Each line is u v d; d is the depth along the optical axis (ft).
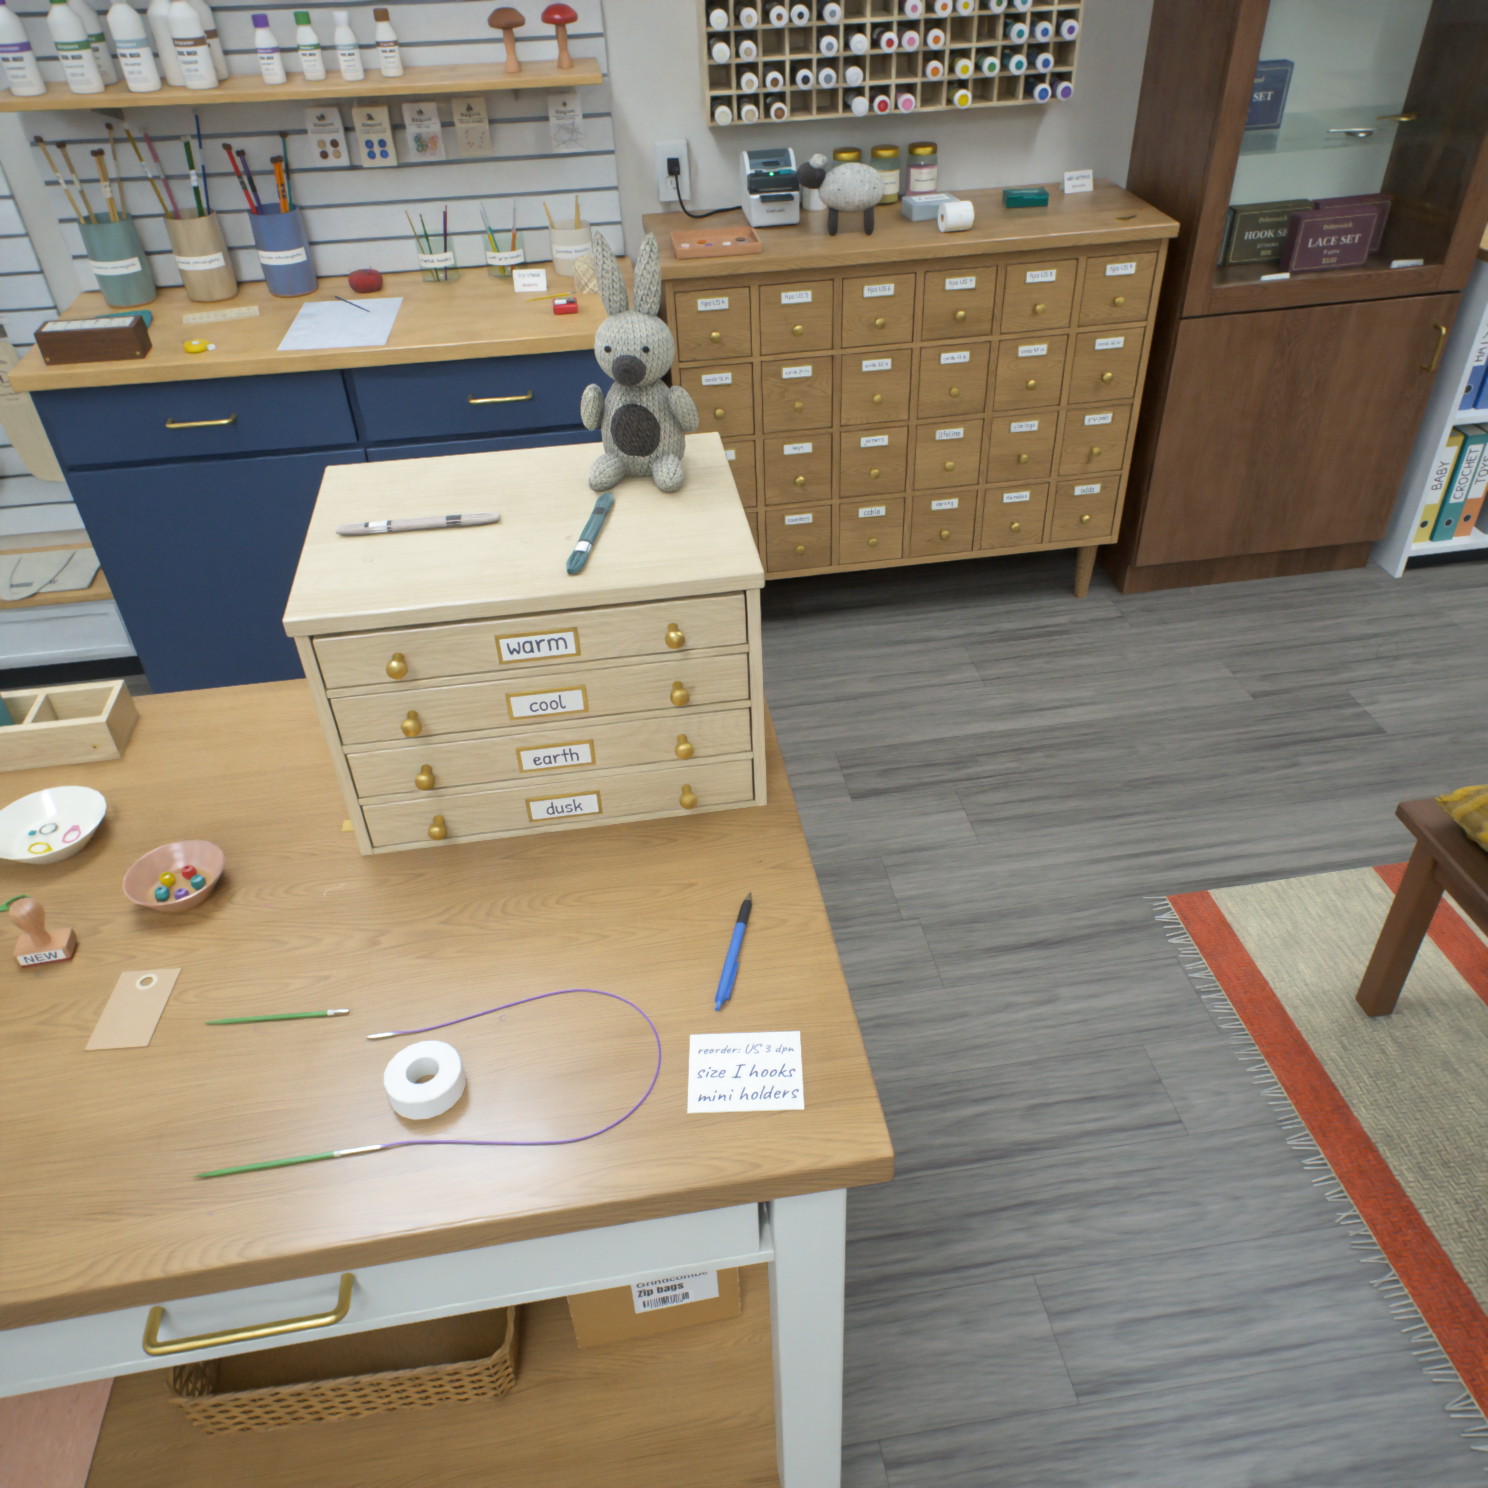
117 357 7.947
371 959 3.571
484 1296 3.319
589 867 3.852
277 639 9.233
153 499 8.458
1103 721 9.293
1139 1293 5.767
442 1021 3.379
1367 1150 6.317
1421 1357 5.517
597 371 8.398
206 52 7.884
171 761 4.355
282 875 3.867
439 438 8.567
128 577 8.765
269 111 8.575
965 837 8.302
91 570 9.809
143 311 8.619
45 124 8.434
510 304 8.685
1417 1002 7.063
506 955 3.566
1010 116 9.394
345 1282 3.135
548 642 3.555
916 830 8.373
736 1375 4.800
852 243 8.593
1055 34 8.905
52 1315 2.841
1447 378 9.899
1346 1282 5.790
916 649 10.159
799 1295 3.510
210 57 7.926
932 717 9.399
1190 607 10.546
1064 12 8.988
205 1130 3.127
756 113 8.677
